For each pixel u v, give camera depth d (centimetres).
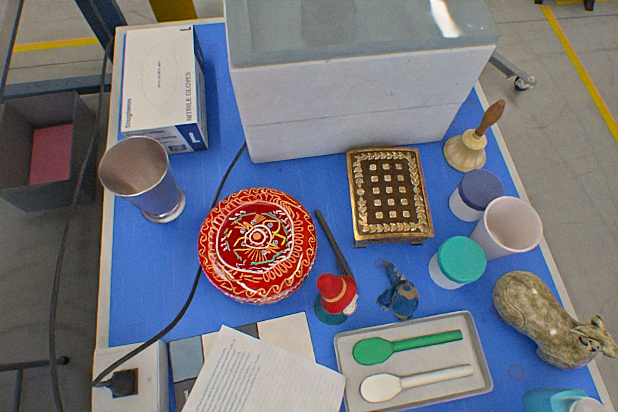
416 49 51.8
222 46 83.3
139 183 64.5
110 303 60.4
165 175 55.7
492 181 64.7
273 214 58.7
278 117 58.9
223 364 57.6
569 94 194.4
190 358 57.7
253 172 71.1
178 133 66.5
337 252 64.6
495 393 57.9
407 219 62.6
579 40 210.8
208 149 72.6
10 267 145.2
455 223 69.0
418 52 51.7
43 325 137.5
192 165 71.1
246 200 58.9
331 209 68.9
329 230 66.2
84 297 142.2
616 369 141.3
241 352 58.4
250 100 54.3
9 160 149.1
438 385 57.6
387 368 58.3
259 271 54.9
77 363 133.0
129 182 62.2
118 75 79.0
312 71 51.2
